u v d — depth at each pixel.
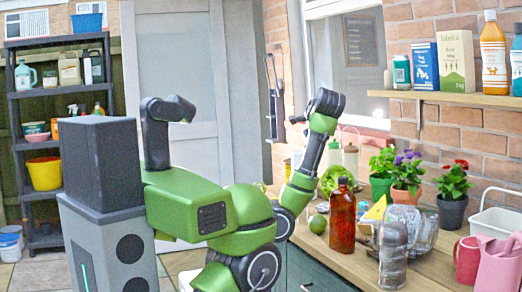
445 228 1.225
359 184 1.797
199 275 0.860
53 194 3.658
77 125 0.887
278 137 2.717
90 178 0.866
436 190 1.467
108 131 0.842
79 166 0.908
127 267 0.863
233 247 0.831
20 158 3.948
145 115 0.993
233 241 0.830
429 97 1.254
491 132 1.179
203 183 0.862
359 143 1.885
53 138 3.656
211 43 3.601
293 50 2.556
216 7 3.573
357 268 1.083
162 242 3.667
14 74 3.849
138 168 0.884
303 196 1.166
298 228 1.445
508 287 0.669
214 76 3.628
